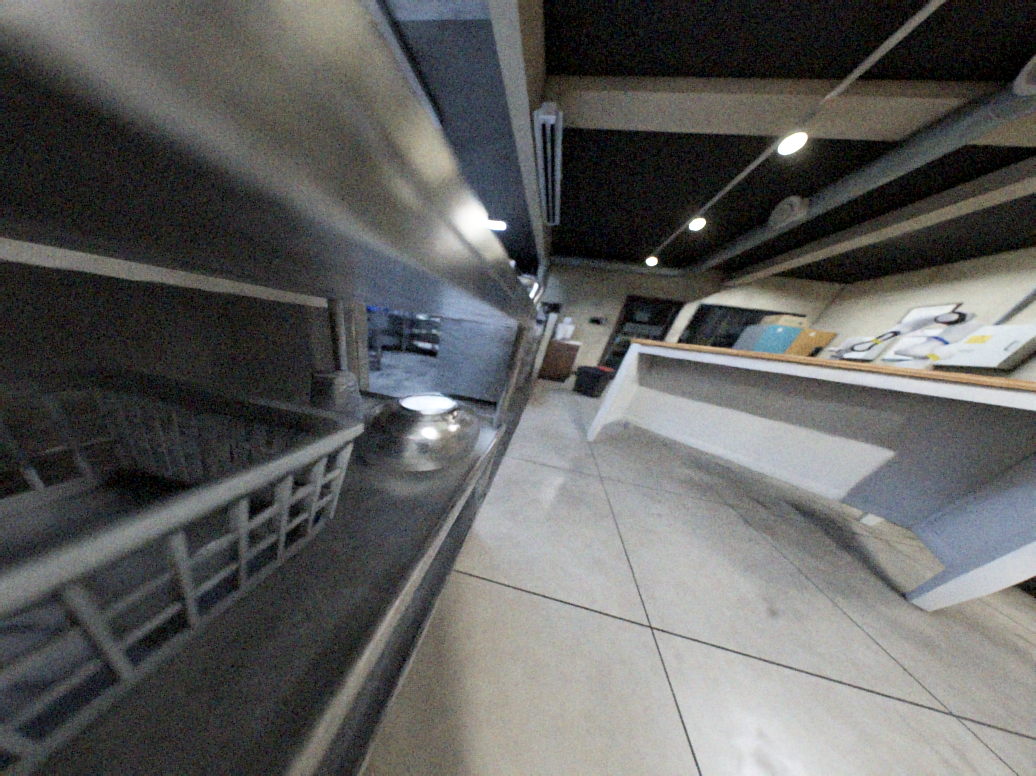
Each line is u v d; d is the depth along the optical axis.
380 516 0.236
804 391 0.954
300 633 0.144
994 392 0.553
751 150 1.537
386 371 2.459
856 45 0.994
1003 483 0.667
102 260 0.264
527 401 2.139
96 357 0.279
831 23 0.944
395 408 0.331
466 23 1.028
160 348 0.323
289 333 0.472
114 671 0.103
